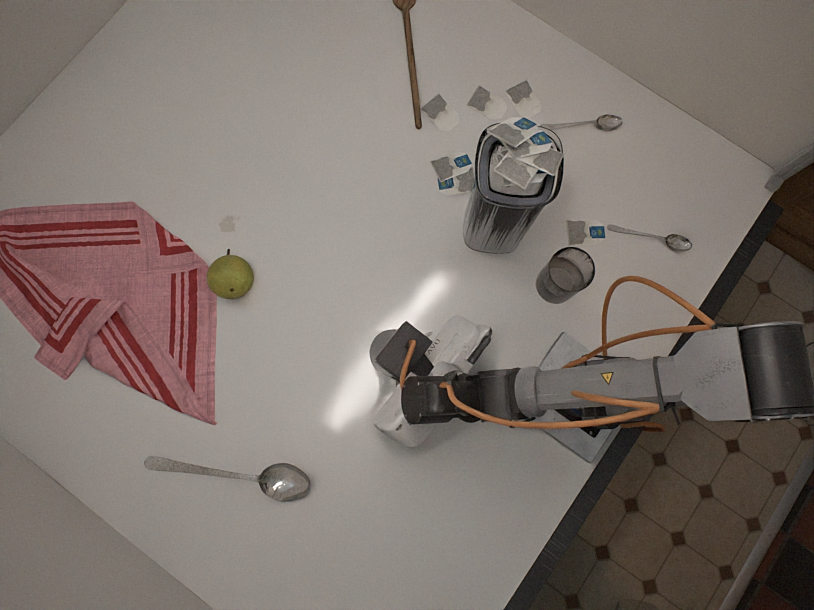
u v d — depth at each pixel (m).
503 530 0.894
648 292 0.965
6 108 0.980
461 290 0.962
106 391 0.925
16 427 0.913
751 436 1.680
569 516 0.901
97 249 0.966
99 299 0.930
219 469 0.905
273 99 1.021
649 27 0.923
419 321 0.952
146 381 0.920
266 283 0.960
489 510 0.899
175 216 0.979
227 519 0.892
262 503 0.897
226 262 0.897
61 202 0.982
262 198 0.987
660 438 1.676
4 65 0.931
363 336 0.946
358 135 1.010
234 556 0.882
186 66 1.030
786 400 0.492
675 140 1.016
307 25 1.048
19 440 0.910
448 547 0.888
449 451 0.914
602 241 0.980
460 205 0.989
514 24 1.054
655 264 0.974
